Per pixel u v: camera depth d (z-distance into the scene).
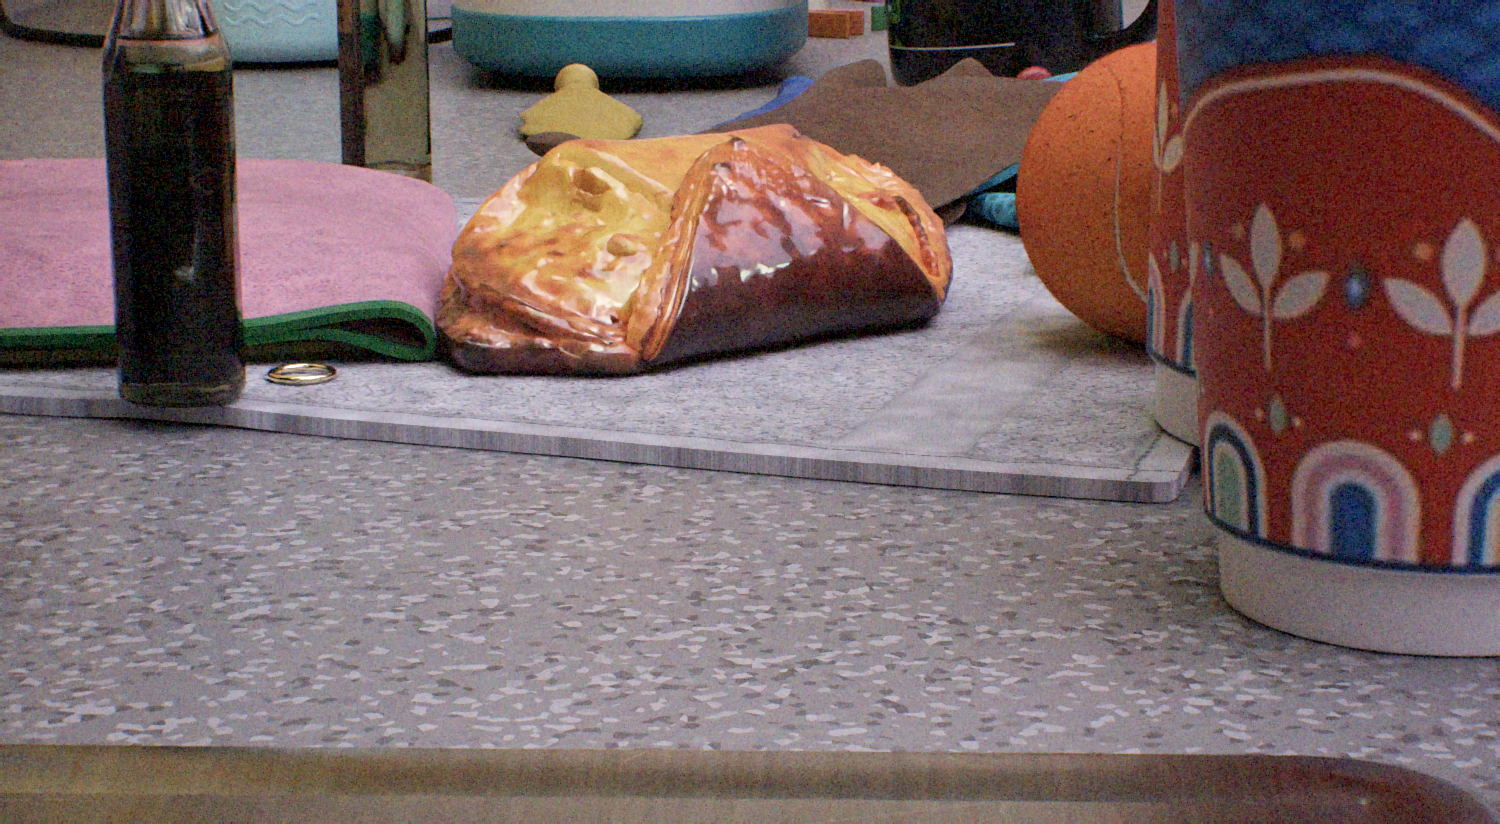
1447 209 0.390
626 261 0.596
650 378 0.582
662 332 0.582
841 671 0.407
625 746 0.376
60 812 0.346
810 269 0.606
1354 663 0.409
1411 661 0.410
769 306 0.598
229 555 0.468
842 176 0.661
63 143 0.989
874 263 0.618
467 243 0.613
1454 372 0.397
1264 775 0.353
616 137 0.979
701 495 0.506
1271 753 0.372
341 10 0.800
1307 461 0.410
